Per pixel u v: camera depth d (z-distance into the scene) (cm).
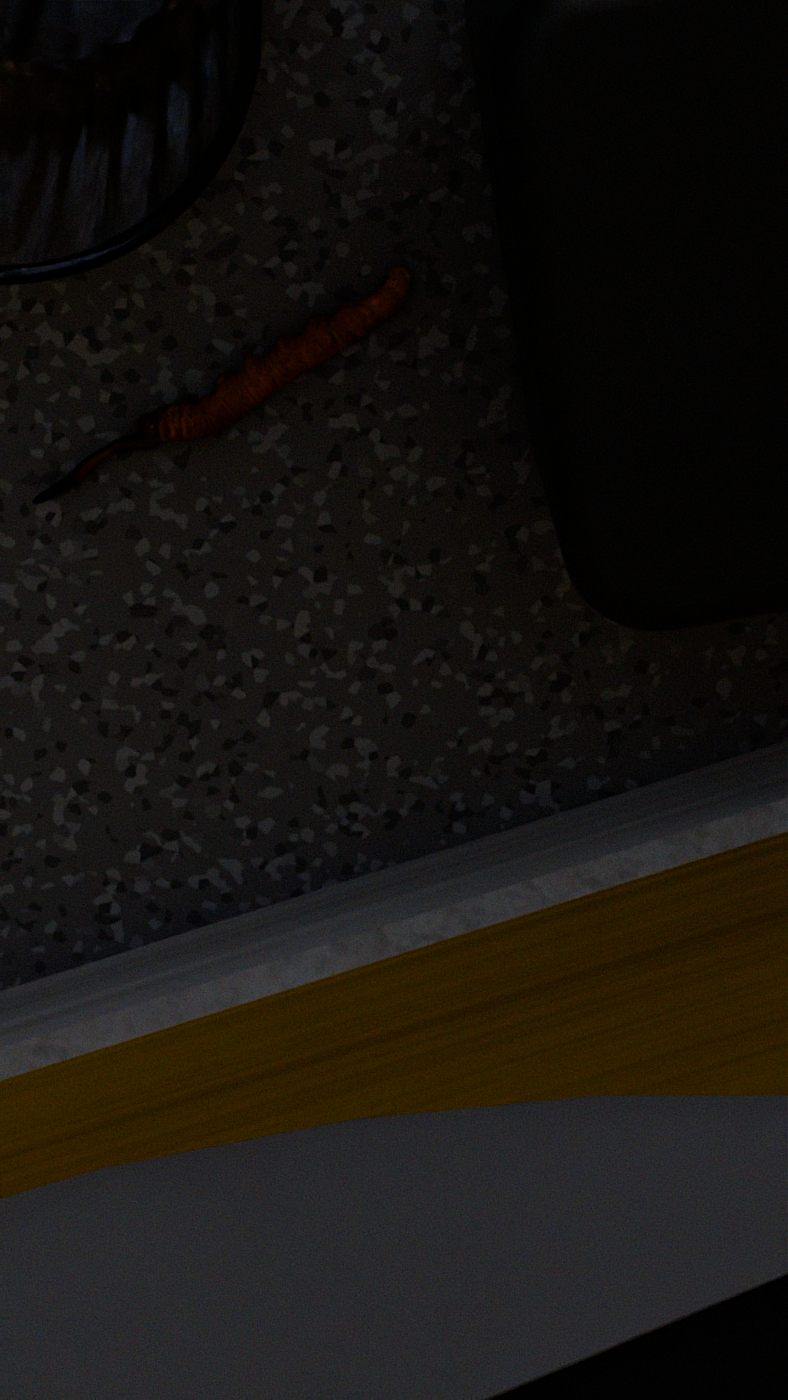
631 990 47.3
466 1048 47.4
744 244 42.3
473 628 50.9
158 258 48.2
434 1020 48.6
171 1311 5.7
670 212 42.1
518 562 50.5
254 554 50.2
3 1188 48.3
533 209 42.1
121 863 52.4
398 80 47.3
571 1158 6.1
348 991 50.4
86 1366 5.6
